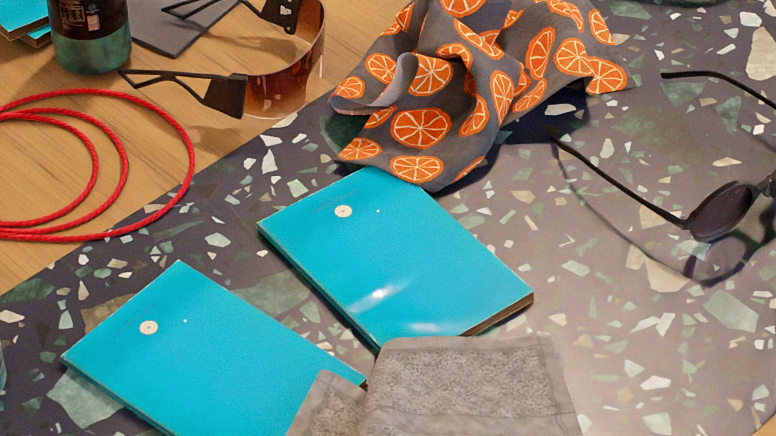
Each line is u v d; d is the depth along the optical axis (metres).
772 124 1.345
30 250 1.258
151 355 1.178
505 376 1.170
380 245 1.246
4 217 1.281
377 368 1.158
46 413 1.155
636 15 1.436
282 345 1.182
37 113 1.358
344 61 1.399
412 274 1.227
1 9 1.409
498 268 1.229
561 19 1.375
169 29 1.421
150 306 1.207
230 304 1.207
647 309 1.216
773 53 1.402
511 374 1.172
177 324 1.196
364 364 1.183
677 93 1.370
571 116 1.352
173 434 1.133
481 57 1.314
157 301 1.210
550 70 1.340
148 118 1.354
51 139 1.338
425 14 1.369
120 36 1.369
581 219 1.276
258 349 1.180
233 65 1.396
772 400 1.160
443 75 1.318
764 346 1.192
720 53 1.402
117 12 1.354
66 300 1.224
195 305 1.207
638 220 1.275
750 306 1.217
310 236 1.253
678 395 1.163
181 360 1.174
